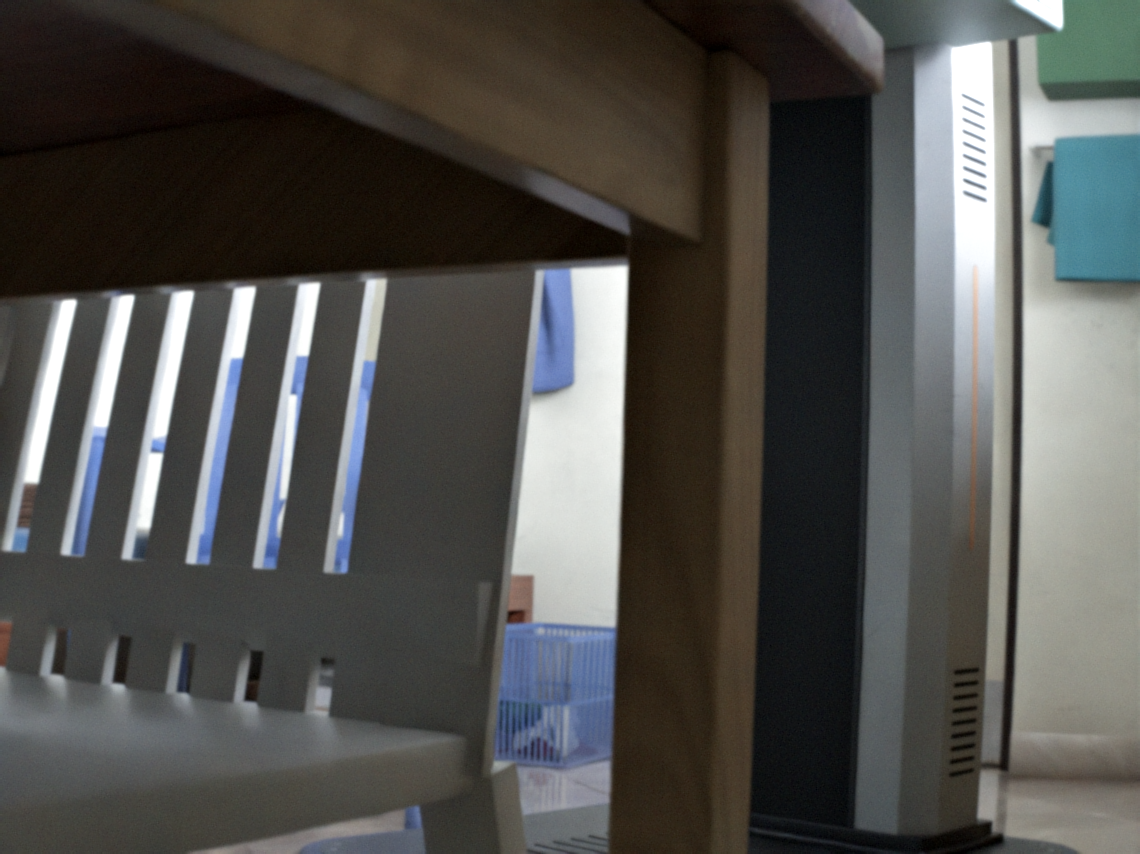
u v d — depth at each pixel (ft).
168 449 2.927
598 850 4.276
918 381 4.328
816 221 4.587
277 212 2.425
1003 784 11.112
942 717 4.282
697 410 2.045
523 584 13.193
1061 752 11.407
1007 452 12.141
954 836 4.315
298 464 2.763
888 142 4.425
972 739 4.398
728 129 2.051
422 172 2.311
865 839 4.322
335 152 2.384
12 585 2.996
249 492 2.808
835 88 2.222
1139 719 11.199
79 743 2.088
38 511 3.032
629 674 2.064
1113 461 11.419
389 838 4.340
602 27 1.774
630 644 2.066
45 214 2.658
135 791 1.777
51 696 2.608
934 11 4.043
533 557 13.494
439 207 2.294
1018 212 11.974
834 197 4.546
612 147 1.799
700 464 2.039
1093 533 11.454
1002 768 11.764
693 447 2.045
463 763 2.424
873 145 4.460
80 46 2.071
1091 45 11.154
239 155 2.467
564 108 1.691
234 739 2.244
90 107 2.401
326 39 1.297
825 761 4.447
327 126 2.394
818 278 4.571
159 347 3.003
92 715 2.399
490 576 2.493
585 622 13.244
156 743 2.148
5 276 2.694
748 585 2.108
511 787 2.505
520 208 2.235
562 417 13.454
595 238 2.180
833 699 4.444
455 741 2.410
